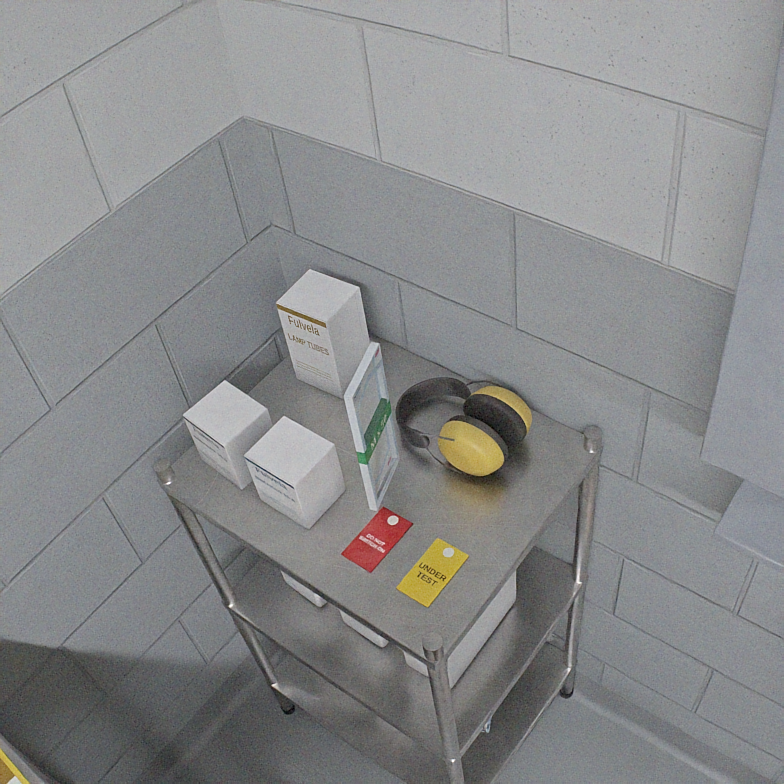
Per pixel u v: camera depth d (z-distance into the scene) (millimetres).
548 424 1279
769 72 740
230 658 1861
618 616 1555
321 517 1214
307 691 1781
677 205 906
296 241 1406
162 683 1689
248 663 1928
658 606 1449
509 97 950
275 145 1272
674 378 1078
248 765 1843
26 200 1033
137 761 1724
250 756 1856
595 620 1619
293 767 1832
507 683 1400
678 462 1177
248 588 1564
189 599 1653
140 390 1331
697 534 1254
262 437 1186
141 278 1242
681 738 1723
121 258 1197
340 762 1831
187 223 1271
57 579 1339
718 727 1599
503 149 1008
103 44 1026
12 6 906
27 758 1376
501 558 1143
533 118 949
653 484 1243
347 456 1278
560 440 1258
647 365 1094
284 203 1356
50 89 994
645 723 1779
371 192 1209
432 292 1274
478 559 1146
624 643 1608
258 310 1483
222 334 1434
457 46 946
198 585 1659
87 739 1558
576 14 826
